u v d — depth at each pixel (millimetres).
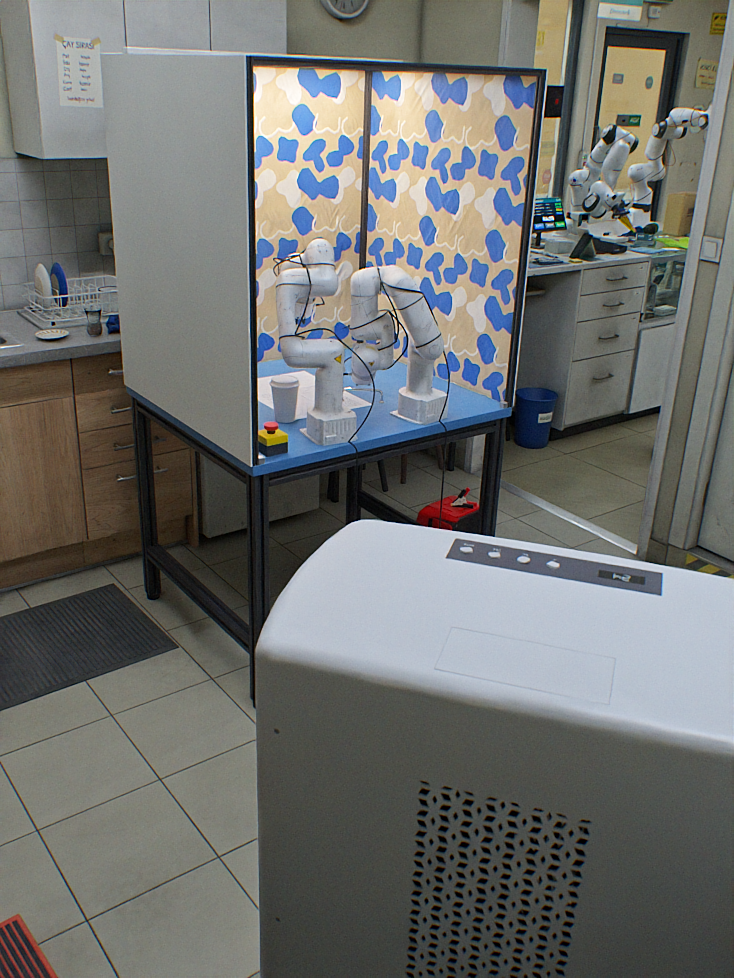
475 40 3954
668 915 1085
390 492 4345
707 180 3220
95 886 2205
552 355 4889
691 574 1322
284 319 2567
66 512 3387
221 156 2258
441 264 3144
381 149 3268
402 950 1238
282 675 1123
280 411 2789
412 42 4200
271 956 1325
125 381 3080
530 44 3879
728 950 1077
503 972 1198
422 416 2826
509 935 1171
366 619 1185
